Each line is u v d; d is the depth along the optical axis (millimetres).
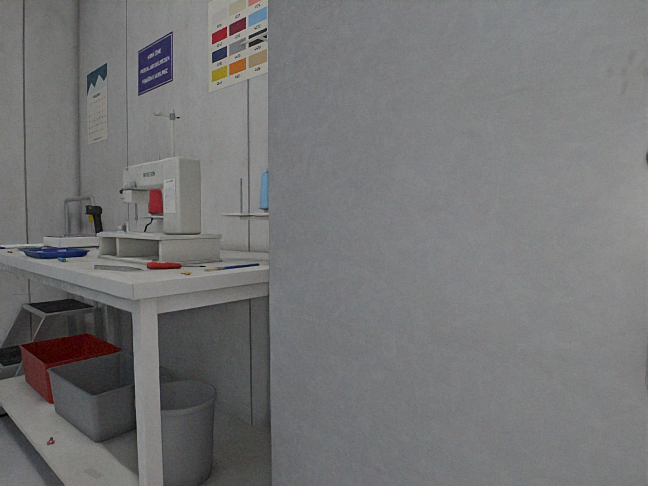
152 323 829
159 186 1181
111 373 1812
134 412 1497
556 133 530
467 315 617
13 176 2434
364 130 724
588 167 508
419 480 679
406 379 688
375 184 714
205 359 1817
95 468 1260
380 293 715
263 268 1016
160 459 848
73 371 1695
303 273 832
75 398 1470
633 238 481
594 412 513
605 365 504
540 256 549
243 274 954
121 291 797
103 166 2448
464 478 628
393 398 706
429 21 637
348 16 736
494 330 592
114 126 2331
